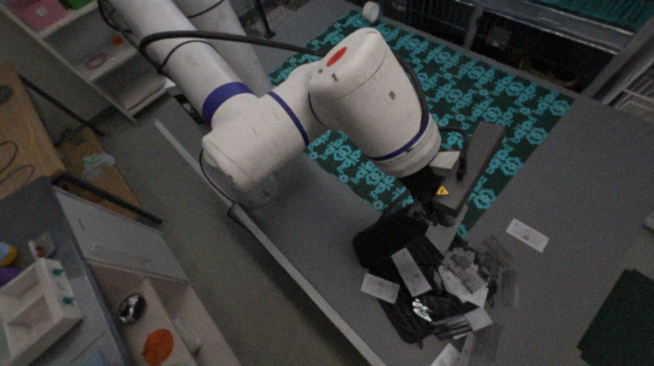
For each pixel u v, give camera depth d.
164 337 1.237
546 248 0.865
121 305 1.290
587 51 1.630
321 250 0.973
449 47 1.338
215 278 1.794
